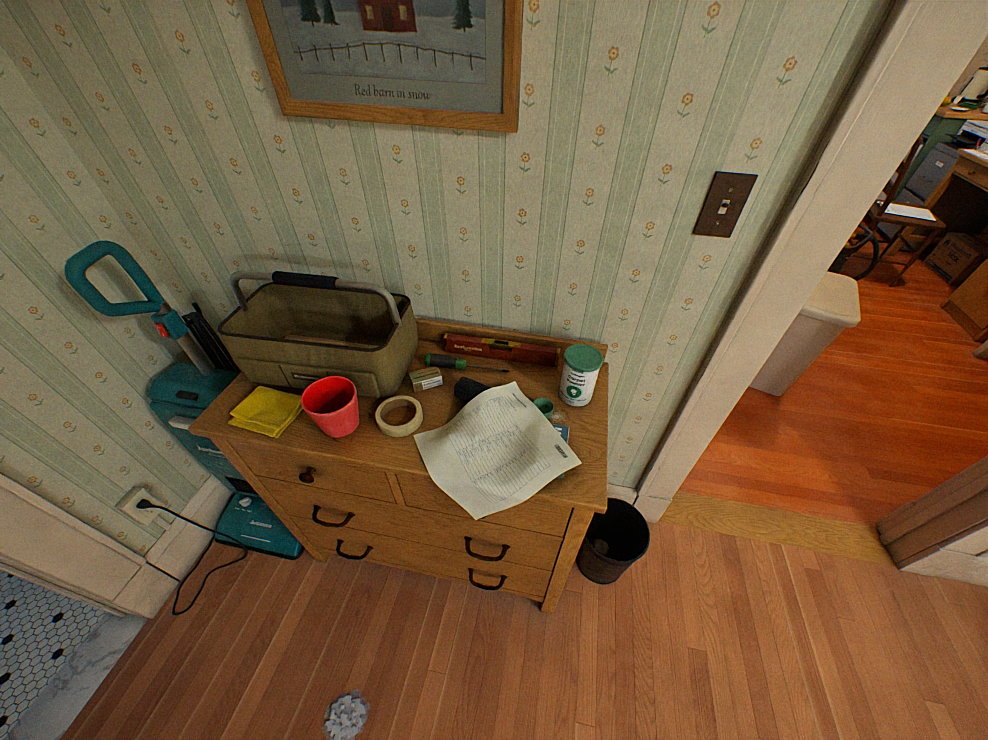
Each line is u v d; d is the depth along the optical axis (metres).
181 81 0.765
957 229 3.030
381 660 1.218
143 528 1.227
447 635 1.268
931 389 2.101
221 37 0.700
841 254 2.585
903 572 1.432
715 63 0.596
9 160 0.819
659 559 1.449
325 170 0.833
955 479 1.292
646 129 0.671
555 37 0.611
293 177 0.858
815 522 1.556
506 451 0.808
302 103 0.733
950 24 0.512
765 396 2.042
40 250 0.888
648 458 1.303
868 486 1.680
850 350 2.318
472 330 1.009
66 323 0.956
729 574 1.416
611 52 0.610
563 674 1.202
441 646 1.246
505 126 0.690
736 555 1.464
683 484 1.670
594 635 1.275
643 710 1.145
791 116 0.622
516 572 1.109
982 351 2.263
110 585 1.137
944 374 2.186
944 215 2.984
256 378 0.903
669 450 1.226
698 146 0.673
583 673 1.204
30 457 0.928
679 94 0.630
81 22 0.727
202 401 1.052
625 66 0.619
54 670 1.186
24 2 0.723
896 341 2.386
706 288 0.849
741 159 0.674
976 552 1.280
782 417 1.943
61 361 0.957
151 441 1.209
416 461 0.794
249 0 0.637
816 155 0.640
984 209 2.910
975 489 1.213
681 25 0.574
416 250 0.925
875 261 2.605
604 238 0.817
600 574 1.310
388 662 1.215
